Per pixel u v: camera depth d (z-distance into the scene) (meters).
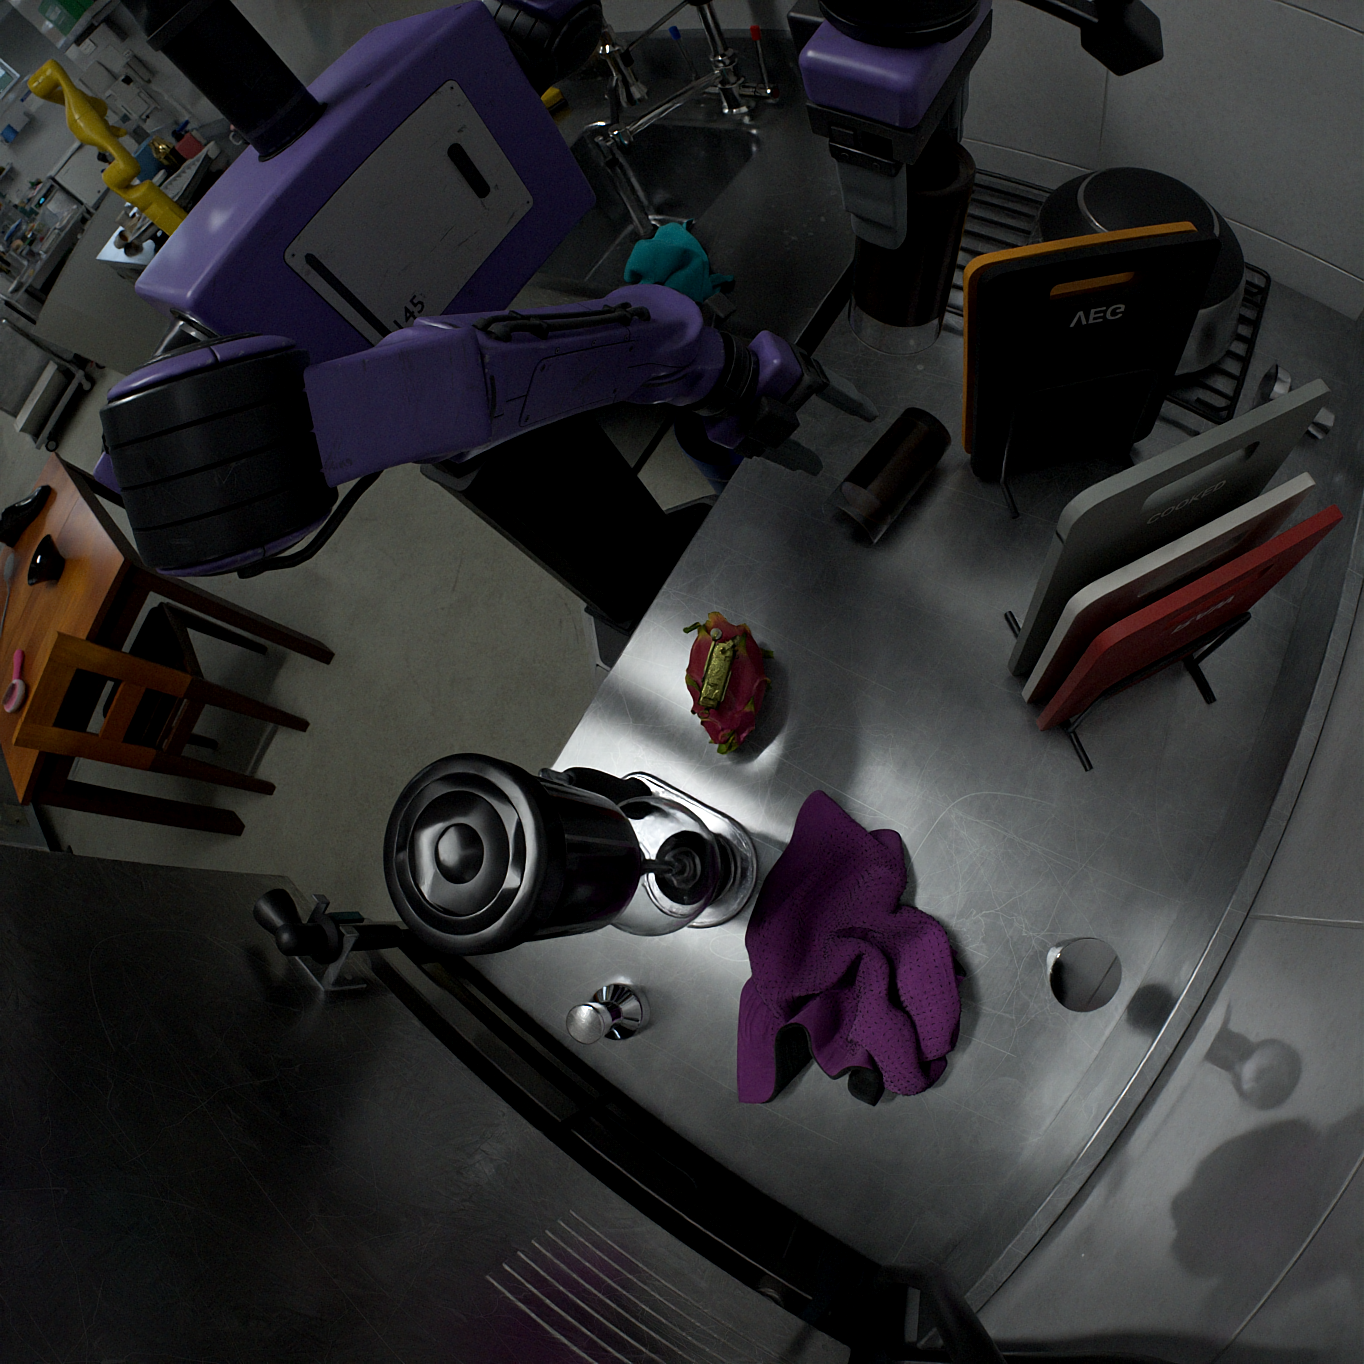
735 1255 0.536
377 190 0.422
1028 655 0.552
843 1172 0.540
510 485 0.965
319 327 0.450
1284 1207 0.200
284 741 1.999
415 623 1.944
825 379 0.546
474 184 0.482
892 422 0.724
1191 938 0.459
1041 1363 0.253
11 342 3.190
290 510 0.245
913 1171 0.522
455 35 0.387
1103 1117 0.414
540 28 0.448
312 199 0.388
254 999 0.472
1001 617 0.636
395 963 0.732
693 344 0.476
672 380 0.495
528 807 0.307
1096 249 0.395
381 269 0.464
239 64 0.314
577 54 0.490
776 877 0.626
